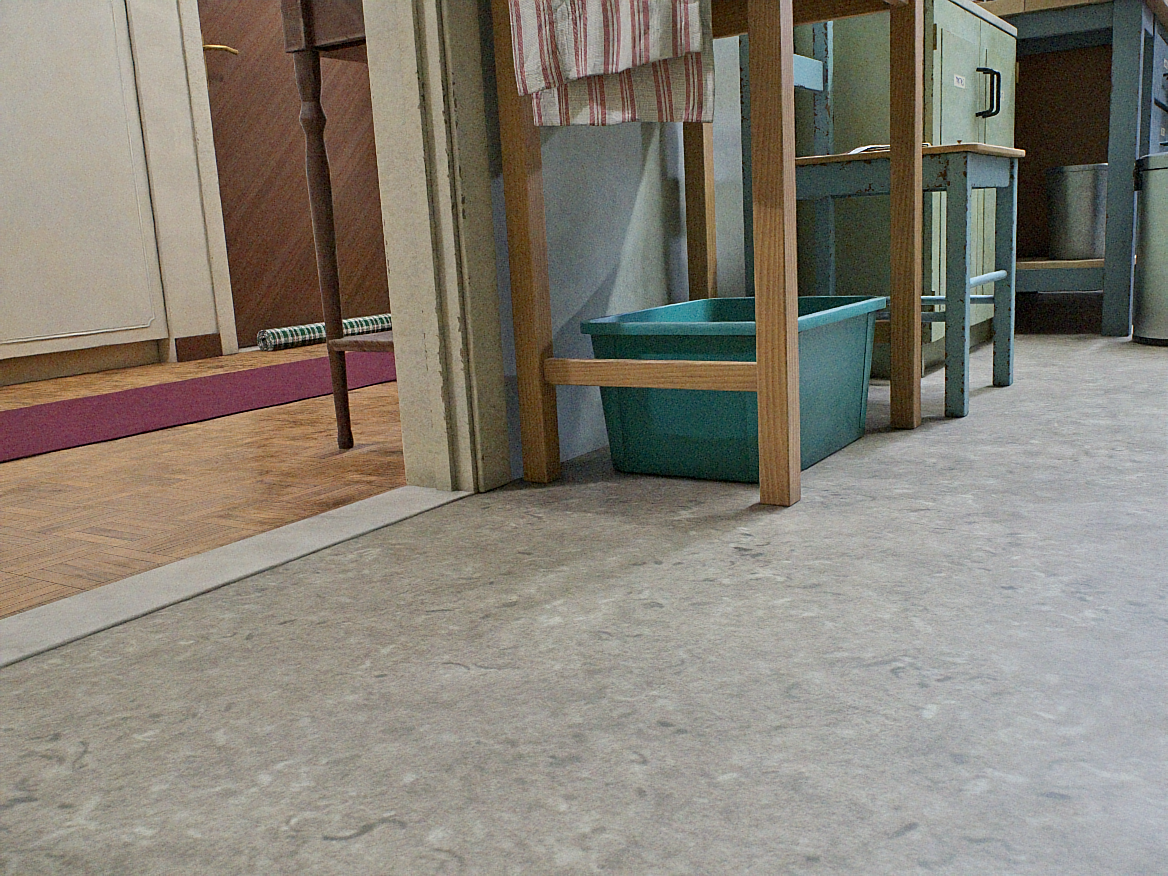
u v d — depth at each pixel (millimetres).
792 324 1288
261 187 3873
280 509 1447
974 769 674
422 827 642
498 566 1143
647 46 1204
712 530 1234
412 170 1405
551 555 1172
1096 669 809
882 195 2194
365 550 1231
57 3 3120
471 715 789
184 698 848
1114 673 800
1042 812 622
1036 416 1800
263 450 1881
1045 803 631
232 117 3749
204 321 3590
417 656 907
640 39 1206
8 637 997
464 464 1469
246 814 668
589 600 1022
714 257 1911
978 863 576
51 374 3232
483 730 764
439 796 677
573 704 798
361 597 1067
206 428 2152
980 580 1017
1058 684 787
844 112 2272
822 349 1495
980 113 2457
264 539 1286
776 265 1263
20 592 1145
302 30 1703
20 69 3041
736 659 864
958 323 1799
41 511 1513
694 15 1181
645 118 1263
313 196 1768
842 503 1319
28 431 2195
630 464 1537
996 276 2004
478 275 1434
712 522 1267
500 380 1488
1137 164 2607
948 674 814
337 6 1675
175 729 793
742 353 1395
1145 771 660
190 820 665
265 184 3887
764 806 644
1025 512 1236
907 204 1685
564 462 1645
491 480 1484
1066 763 675
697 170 1865
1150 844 585
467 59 1389
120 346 3419
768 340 1286
